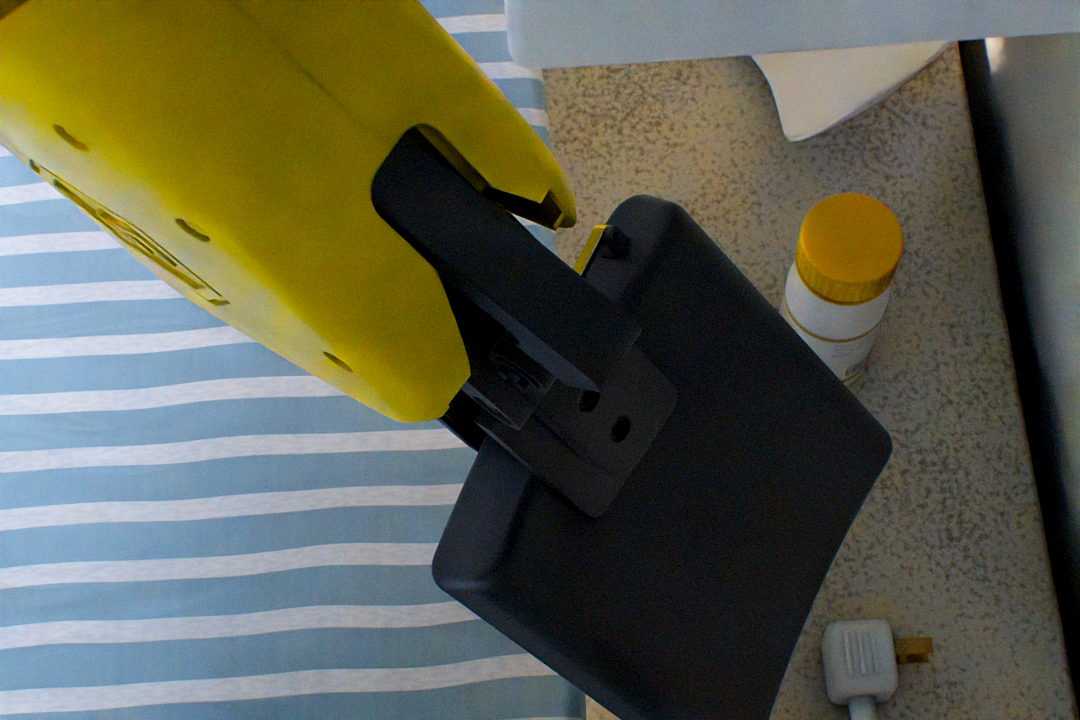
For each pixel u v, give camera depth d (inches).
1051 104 28.69
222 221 9.38
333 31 9.38
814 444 15.64
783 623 15.69
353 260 9.86
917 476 29.07
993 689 27.60
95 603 24.10
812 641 28.01
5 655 23.85
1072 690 27.60
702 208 31.26
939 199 31.16
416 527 24.39
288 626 23.88
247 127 9.19
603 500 13.73
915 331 30.14
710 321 14.50
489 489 13.68
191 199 9.25
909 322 30.21
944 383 29.73
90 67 8.73
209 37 8.93
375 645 23.73
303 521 24.48
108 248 26.33
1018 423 29.39
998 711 27.46
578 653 13.91
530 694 23.38
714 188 31.41
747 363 14.88
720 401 14.76
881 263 26.08
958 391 29.66
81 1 8.57
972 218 30.98
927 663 27.80
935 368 29.84
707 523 14.85
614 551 14.05
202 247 9.74
